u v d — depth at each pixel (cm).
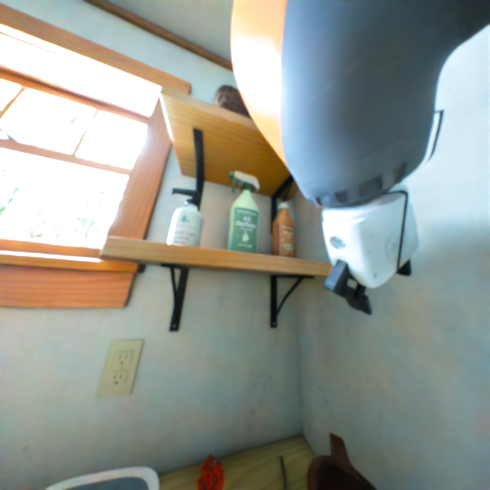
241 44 9.7
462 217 17.4
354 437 25.4
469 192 17.1
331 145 9.9
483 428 14.5
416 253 20.8
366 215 12.5
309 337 39.0
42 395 25.7
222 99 31.8
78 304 29.1
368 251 13.5
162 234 39.0
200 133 30.7
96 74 46.8
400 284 22.1
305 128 9.9
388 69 6.9
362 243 13.1
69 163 43.0
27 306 26.9
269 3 7.3
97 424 26.8
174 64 57.0
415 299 20.3
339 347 30.3
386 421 21.6
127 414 28.3
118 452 26.7
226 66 65.2
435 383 17.7
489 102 16.6
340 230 14.1
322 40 6.7
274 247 35.5
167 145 44.4
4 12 39.6
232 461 29.8
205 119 28.4
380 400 22.6
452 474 15.8
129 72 46.9
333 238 16.4
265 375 37.5
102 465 25.7
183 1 52.3
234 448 31.8
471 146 17.4
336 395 29.6
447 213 18.5
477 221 16.3
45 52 42.7
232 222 32.6
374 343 24.4
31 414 24.8
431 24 5.8
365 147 9.2
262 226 49.5
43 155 41.5
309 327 39.5
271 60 8.5
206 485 21.5
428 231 20.0
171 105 26.4
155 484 19.2
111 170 46.1
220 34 59.0
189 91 53.4
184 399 31.4
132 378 29.4
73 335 28.9
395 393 21.1
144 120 58.9
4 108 45.4
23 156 41.2
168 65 55.9
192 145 34.4
